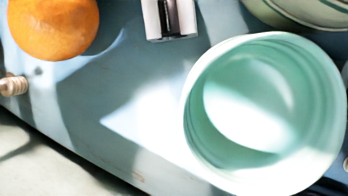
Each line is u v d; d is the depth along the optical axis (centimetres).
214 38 21.0
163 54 21.7
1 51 23.7
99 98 23.2
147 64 22.1
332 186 21.9
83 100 23.4
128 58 22.2
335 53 19.9
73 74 23.1
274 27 19.0
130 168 24.0
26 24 14.9
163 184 23.9
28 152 23.4
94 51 22.5
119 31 21.9
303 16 13.4
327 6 10.4
